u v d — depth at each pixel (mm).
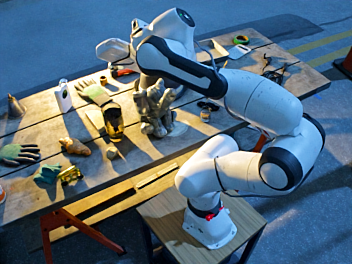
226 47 1798
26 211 1034
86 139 1284
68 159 1207
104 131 1316
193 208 1079
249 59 1709
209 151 937
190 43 801
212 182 866
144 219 1198
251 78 673
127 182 1684
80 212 1548
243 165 803
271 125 650
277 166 622
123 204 1619
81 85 1516
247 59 1709
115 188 1656
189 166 903
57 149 1244
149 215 1210
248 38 1833
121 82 1558
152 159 1208
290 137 660
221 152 940
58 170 1157
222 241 1118
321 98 2713
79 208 1564
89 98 1449
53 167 1157
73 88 1530
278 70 1636
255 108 655
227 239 1123
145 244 1461
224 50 1705
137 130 1319
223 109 1411
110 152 1192
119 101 1455
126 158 1211
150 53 719
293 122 634
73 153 1229
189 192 884
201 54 1733
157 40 721
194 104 1436
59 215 1201
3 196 1050
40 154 1224
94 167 1179
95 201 1596
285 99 634
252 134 1976
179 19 767
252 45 1819
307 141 654
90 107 1427
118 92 1501
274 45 1828
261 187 762
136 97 1215
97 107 1426
